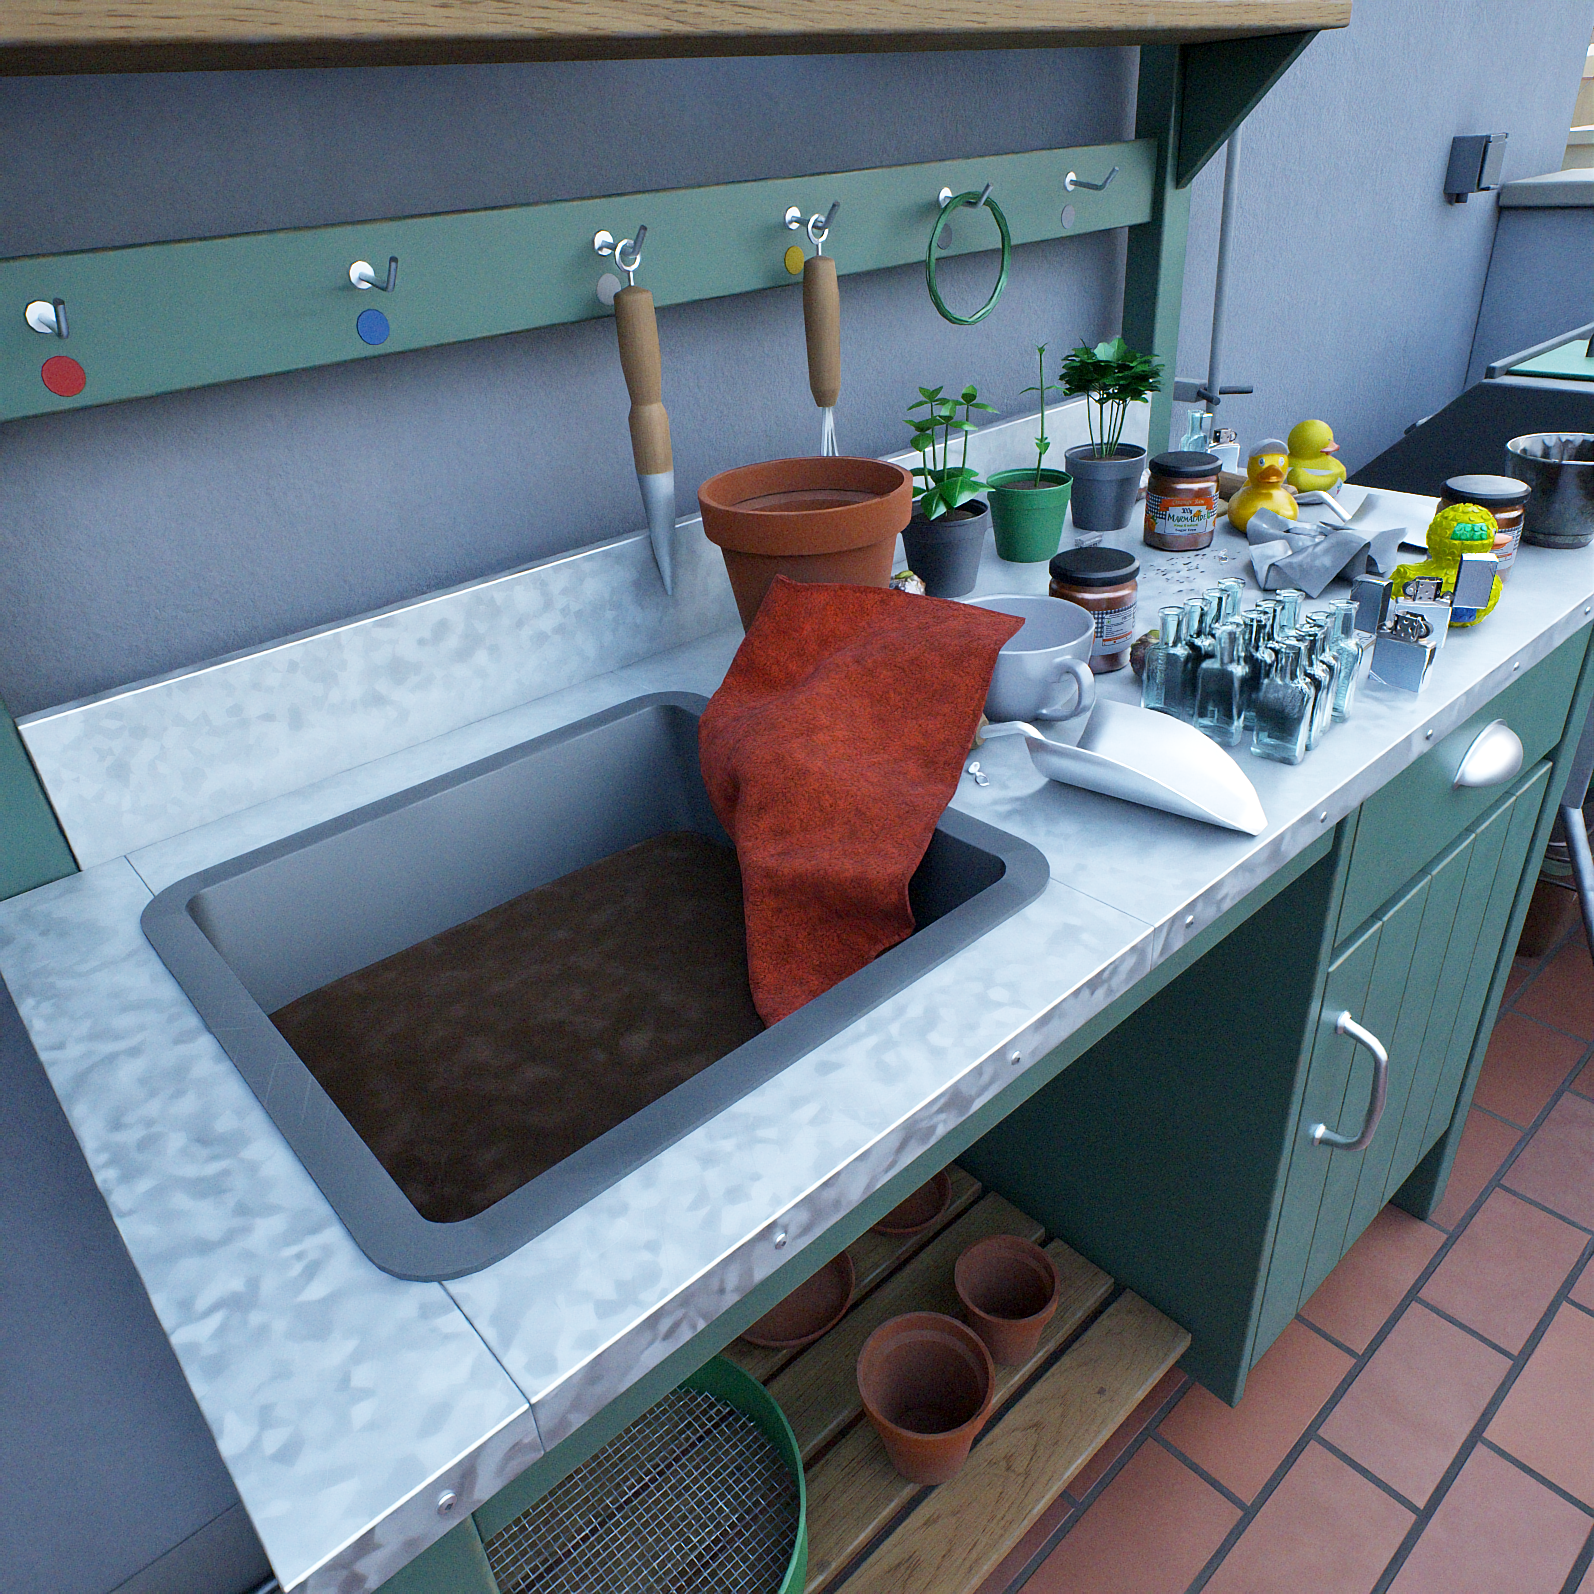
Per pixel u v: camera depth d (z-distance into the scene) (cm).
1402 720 77.4
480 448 88.8
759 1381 113.7
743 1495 101.9
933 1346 105.8
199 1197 48.2
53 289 62.9
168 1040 57.2
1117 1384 109.6
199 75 69.4
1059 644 84.4
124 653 77.0
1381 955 96.5
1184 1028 99.4
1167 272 126.4
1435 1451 121.5
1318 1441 123.2
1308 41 109.0
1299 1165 100.8
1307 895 85.1
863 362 111.8
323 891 73.6
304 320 71.7
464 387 86.4
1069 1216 121.9
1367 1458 121.4
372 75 75.5
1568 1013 176.8
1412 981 105.6
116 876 71.2
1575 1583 110.0
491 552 92.3
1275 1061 93.2
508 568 93.8
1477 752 93.6
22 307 62.3
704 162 93.5
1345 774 71.7
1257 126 141.7
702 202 87.4
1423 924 101.8
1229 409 158.8
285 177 74.1
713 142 93.5
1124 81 123.3
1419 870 99.6
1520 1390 126.5
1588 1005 178.0
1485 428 148.9
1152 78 118.5
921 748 75.3
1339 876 83.1
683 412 100.0
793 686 83.0
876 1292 120.1
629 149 88.9
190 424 75.2
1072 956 58.1
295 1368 41.0
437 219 75.0
